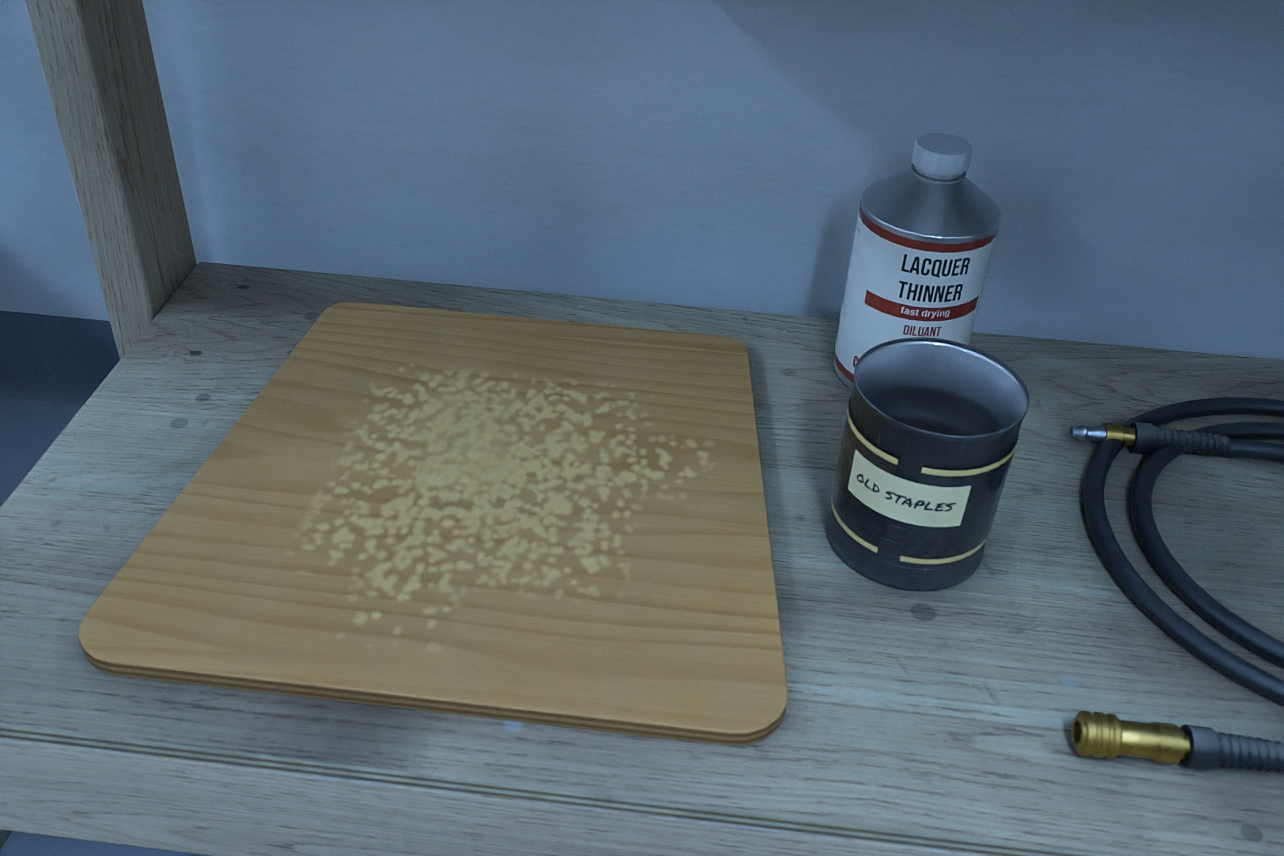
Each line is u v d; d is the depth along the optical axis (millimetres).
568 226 1010
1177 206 940
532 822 616
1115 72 882
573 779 602
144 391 850
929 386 743
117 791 641
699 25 895
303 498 747
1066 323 1014
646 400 845
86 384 1171
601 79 929
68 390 1178
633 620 675
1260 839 590
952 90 904
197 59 955
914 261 799
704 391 857
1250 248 954
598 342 903
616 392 852
